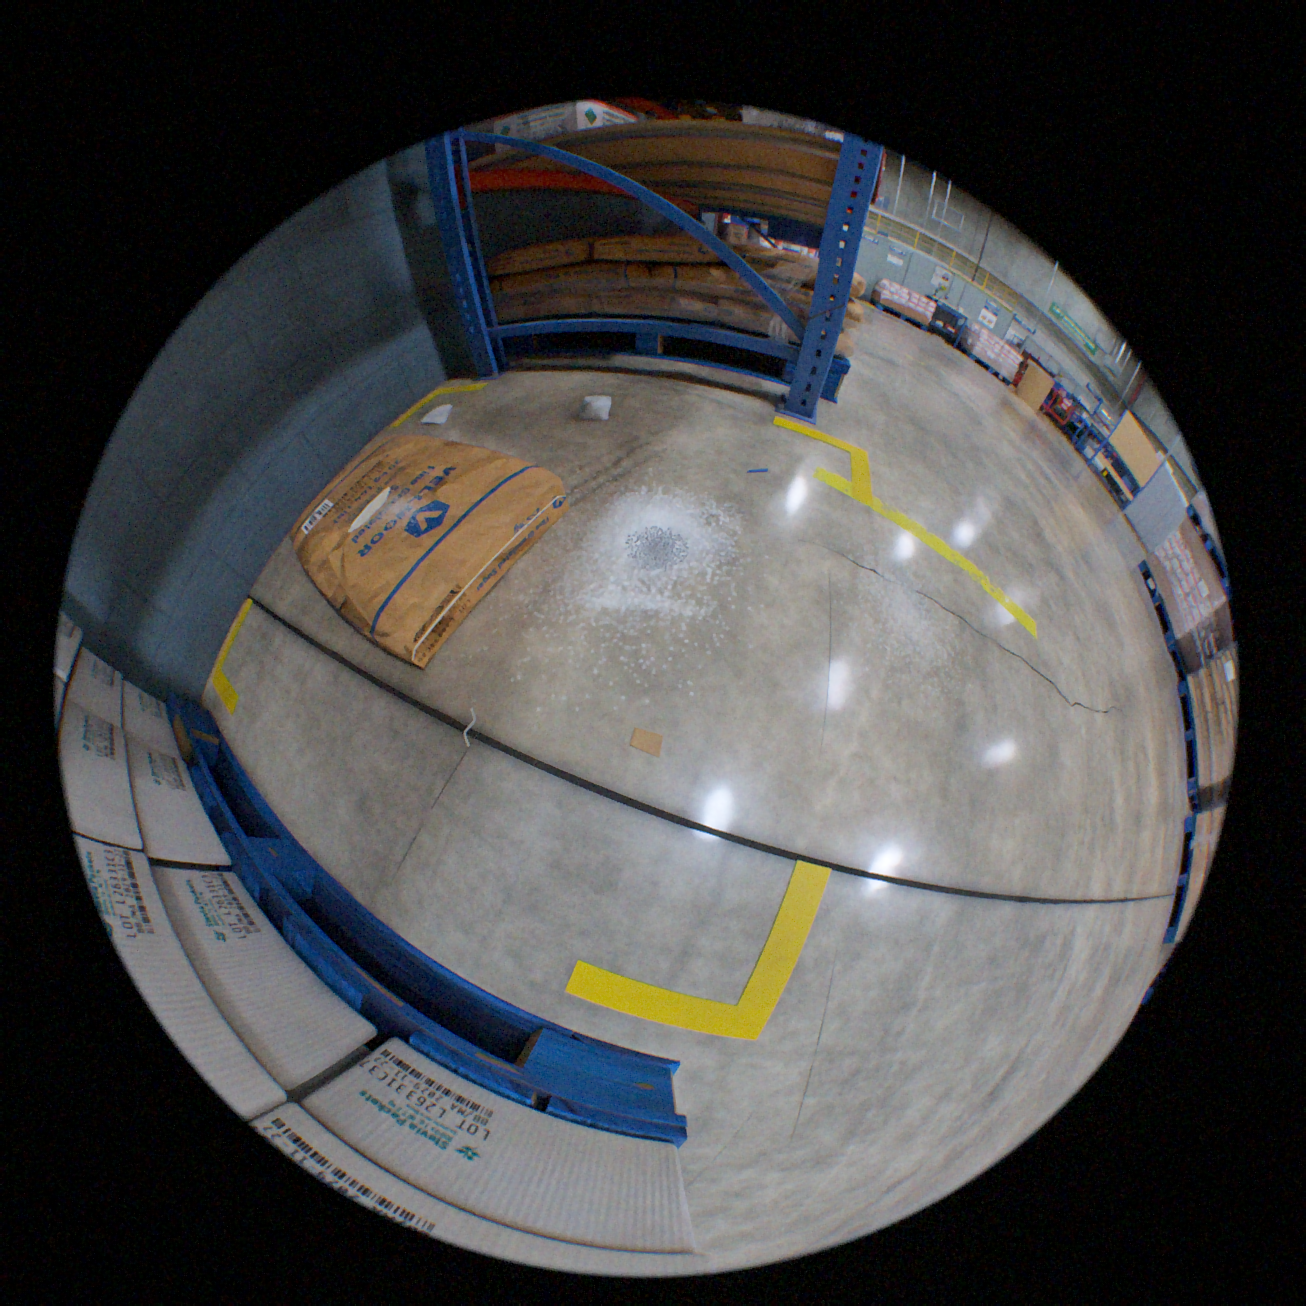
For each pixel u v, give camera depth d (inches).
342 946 11.29
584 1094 7.11
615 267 20.25
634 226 34.80
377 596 14.92
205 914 3.92
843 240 8.84
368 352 19.49
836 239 8.39
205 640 16.33
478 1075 6.39
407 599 14.84
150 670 9.33
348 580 15.38
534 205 16.10
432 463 18.63
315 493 24.51
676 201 26.31
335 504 18.26
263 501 18.34
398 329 20.51
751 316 23.06
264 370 9.36
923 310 89.49
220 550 15.35
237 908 5.98
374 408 25.66
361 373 20.74
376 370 22.28
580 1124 5.69
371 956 11.37
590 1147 4.45
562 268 20.95
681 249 16.94
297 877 11.22
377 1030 6.90
